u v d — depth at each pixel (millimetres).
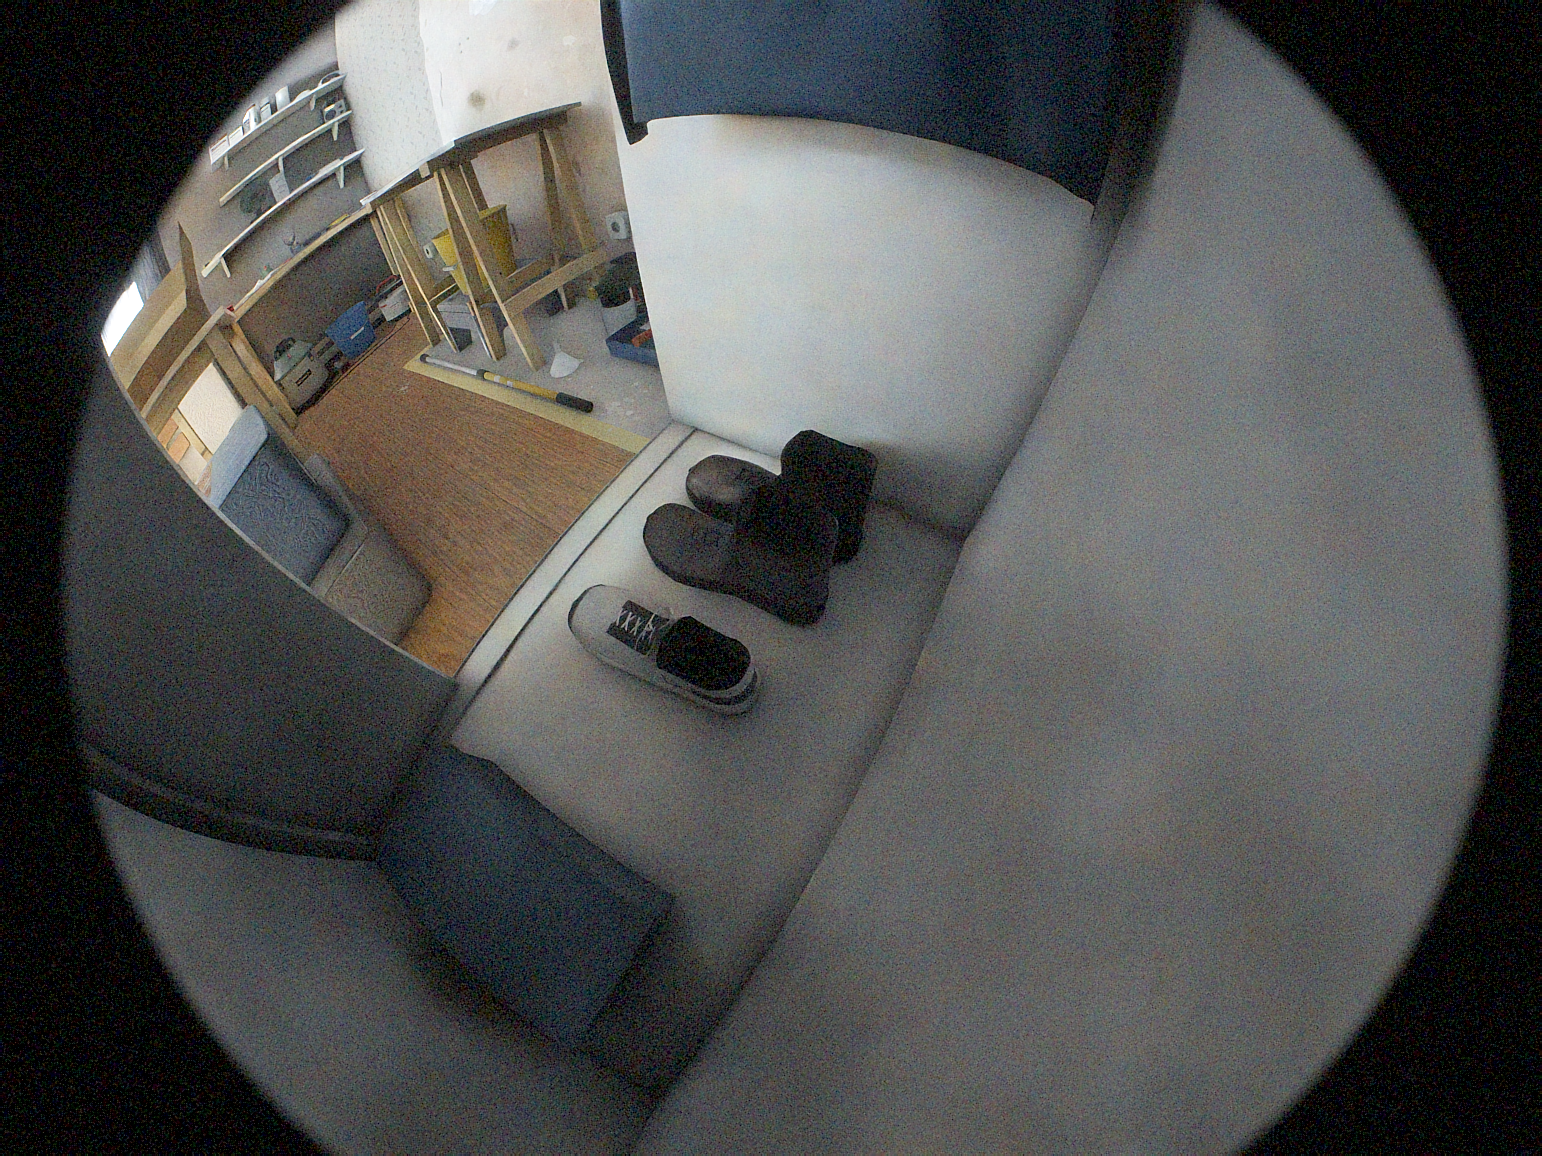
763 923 422
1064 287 308
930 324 426
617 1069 303
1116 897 59
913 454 599
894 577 648
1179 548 94
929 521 692
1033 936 76
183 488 104
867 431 609
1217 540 76
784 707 554
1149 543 114
